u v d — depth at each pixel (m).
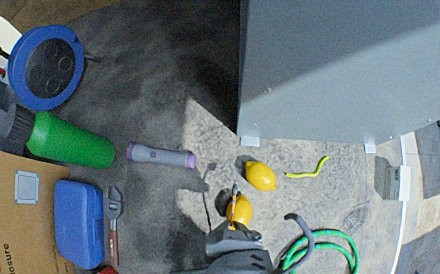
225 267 0.142
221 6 0.495
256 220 0.341
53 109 0.452
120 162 0.389
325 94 0.178
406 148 1.127
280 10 0.088
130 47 0.476
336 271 0.290
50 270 0.233
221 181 0.365
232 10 0.486
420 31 0.053
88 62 0.484
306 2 0.078
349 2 0.066
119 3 0.566
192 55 0.446
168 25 0.486
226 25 0.468
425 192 0.981
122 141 0.401
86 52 0.500
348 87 0.154
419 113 0.155
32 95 0.283
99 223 0.325
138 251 0.336
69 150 0.248
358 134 0.291
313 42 0.109
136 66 0.453
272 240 0.327
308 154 0.365
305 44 0.113
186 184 0.368
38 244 0.227
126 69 0.454
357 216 0.318
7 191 0.175
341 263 0.294
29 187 0.242
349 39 0.095
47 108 0.347
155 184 0.371
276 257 0.317
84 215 0.291
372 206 0.319
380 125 0.230
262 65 0.148
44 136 0.189
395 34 0.070
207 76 0.426
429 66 0.075
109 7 0.568
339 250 0.296
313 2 0.076
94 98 0.441
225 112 0.400
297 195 0.346
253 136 0.375
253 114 0.260
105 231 0.350
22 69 0.224
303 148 0.369
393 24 0.064
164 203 0.360
